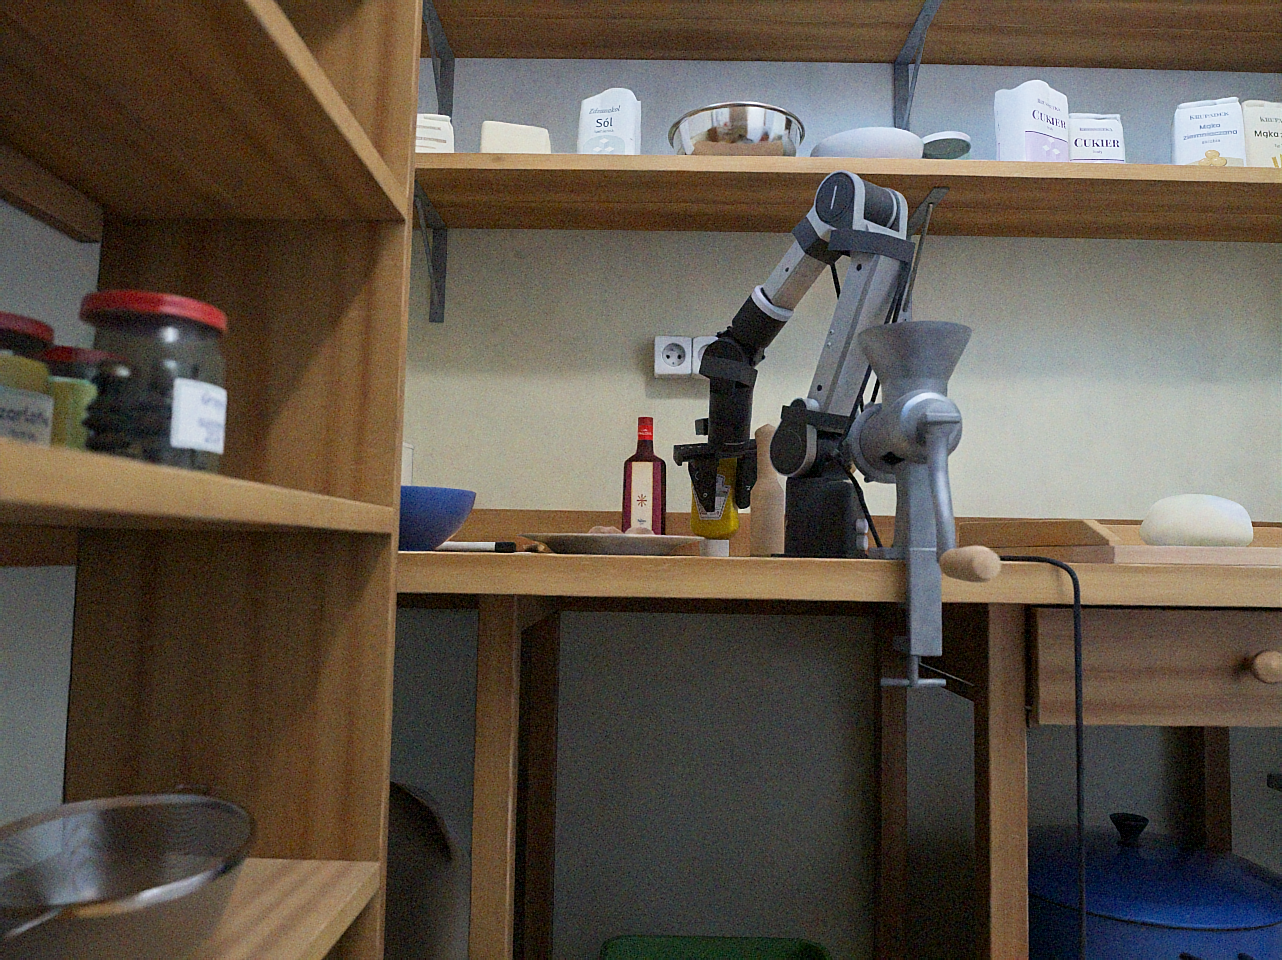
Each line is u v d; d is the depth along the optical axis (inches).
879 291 39.00
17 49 22.26
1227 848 52.17
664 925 54.97
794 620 56.53
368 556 32.77
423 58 60.06
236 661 32.48
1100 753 55.61
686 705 56.14
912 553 33.59
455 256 58.83
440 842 46.39
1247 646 35.71
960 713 55.92
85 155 28.43
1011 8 53.16
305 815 31.98
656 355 56.71
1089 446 57.30
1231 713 35.48
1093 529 36.26
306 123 26.16
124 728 32.31
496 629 36.78
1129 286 58.20
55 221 30.51
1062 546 39.05
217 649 32.53
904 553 34.18
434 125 55.58
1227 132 51.78
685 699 56.17
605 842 55.45
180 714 32.34
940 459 31.93
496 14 54.89
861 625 56.46
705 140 51.26
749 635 56.48
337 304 33.61
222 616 32.63
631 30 56.38
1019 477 57.17
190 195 31.65
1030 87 51.45
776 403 57.75
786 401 57.76
